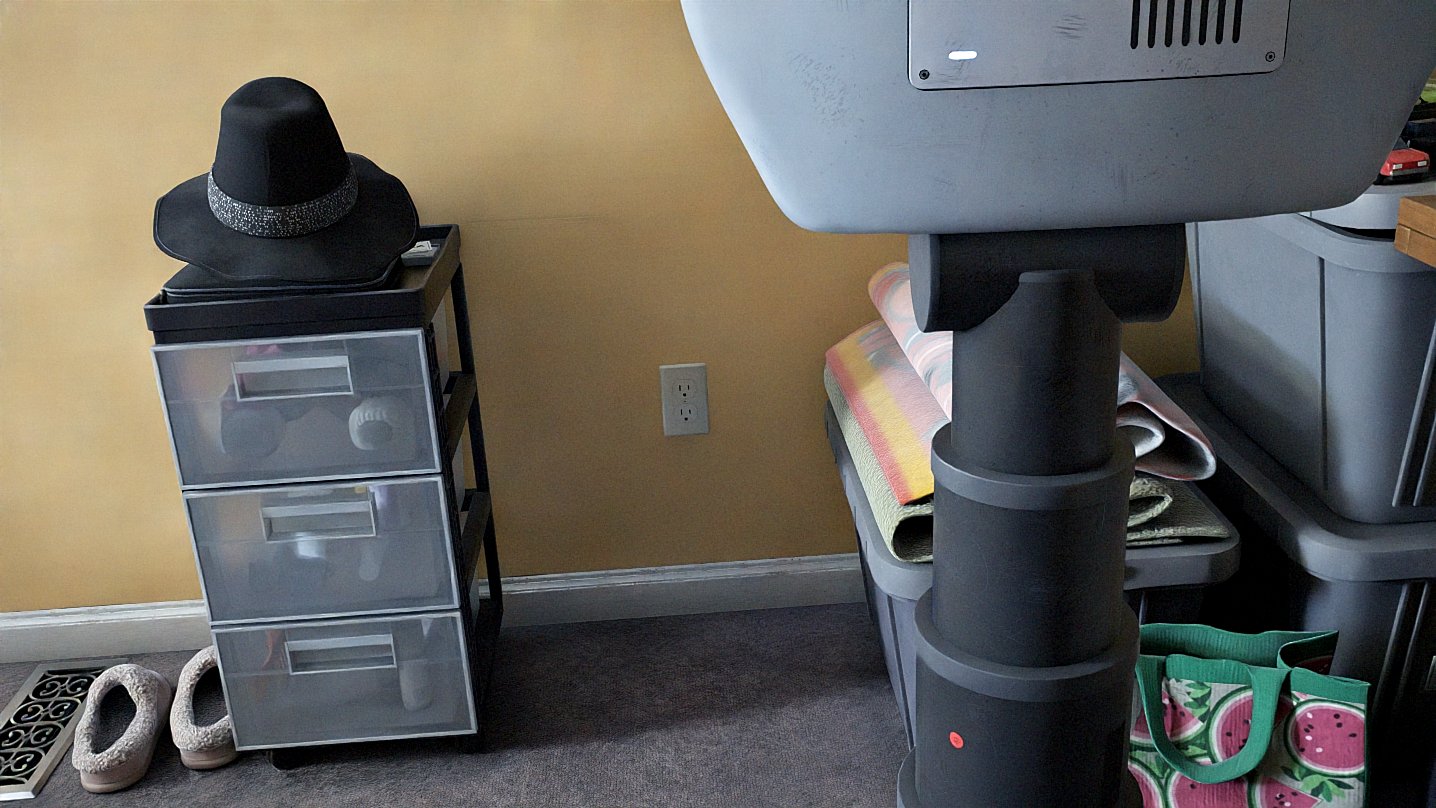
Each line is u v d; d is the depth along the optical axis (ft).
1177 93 2.060
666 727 5.969
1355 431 4.763
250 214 4.990
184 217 5.173
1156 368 6.601
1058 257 2.361
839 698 6.112
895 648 5.263
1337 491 4.941
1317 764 4.403
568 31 5.880
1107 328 2.434
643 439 6.597
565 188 6.129
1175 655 4.544
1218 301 5.739
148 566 6.708
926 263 2.401
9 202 6.023
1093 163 2.098
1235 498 5.397
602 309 6.346
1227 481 5.463
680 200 6.176
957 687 2.674
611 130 6.045
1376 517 4.890
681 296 6.343
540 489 6.666
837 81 2.094
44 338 6.257
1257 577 5.512
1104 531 2.539
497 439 6.557
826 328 6.438
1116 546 2.584
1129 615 2.778
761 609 6.910
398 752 5.897
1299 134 2.102
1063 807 2.694
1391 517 4.886
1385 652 5.006
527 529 6.741
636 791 5.551
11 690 6.550
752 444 6.637
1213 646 4.652
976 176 2.113
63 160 5.968
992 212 2.133
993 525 2.534
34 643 6.763
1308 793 4.411
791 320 6.414
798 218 2.204
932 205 2.137
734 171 6.141
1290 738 4.436
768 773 5.618
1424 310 4.482
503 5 5.826
